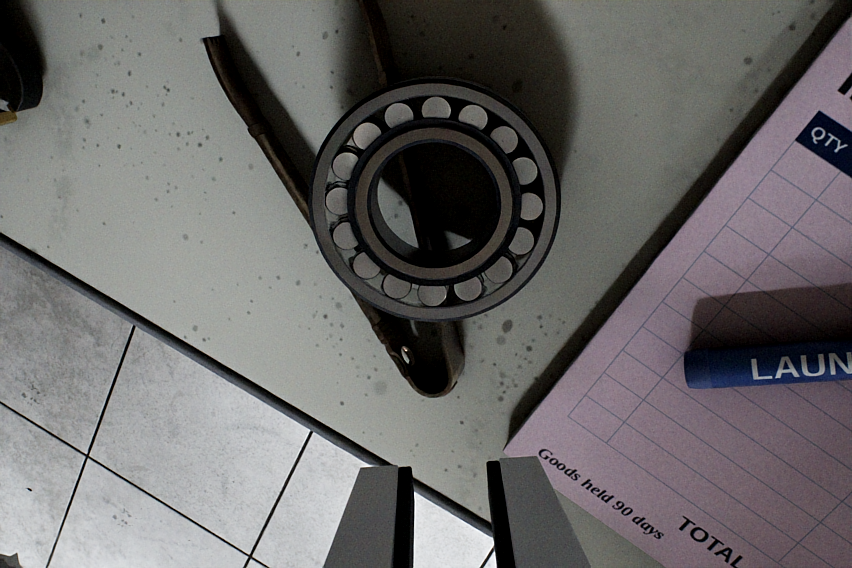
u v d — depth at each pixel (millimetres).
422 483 391
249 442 1552
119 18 360
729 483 337
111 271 398
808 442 324
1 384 1674
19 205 402
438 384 361
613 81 313
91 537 1729
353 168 310
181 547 1671
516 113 302
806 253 305
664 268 320
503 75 323
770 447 329
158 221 384
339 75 341
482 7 318
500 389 362
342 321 373
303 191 352
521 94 323
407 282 319
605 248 332
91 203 390
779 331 315
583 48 313
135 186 381
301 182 354
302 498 1557
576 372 341
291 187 347
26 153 392
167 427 1593
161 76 362
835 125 290
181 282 390
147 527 1680
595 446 348
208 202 374
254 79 351
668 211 321
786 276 309
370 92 339
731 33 298
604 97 316
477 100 302
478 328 356
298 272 372
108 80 370
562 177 328
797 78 295
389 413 380
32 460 1711
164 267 390
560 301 343
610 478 350
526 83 322
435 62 329
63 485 1708
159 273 392
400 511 134
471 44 323
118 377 1590
